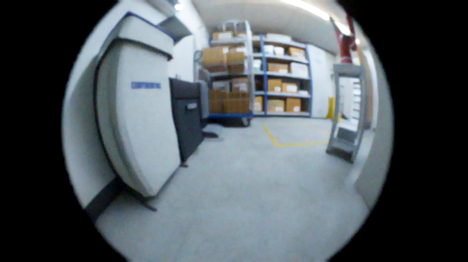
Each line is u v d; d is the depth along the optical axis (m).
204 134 1.140
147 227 0.176
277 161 0.632
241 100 1.354
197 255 0.127
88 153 0.128
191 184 0.475
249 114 1.354
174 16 0.373
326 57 1.671
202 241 0.188
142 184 0.265
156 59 0.317
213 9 1.004
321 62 1.455
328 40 1.045
